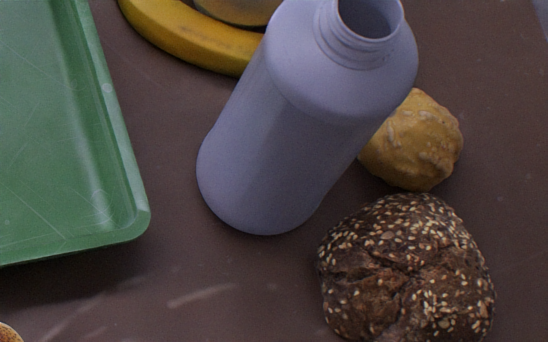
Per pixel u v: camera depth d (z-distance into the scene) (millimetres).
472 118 950
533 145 946
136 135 915
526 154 943
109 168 877
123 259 877
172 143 915
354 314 859
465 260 866
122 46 942
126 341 854
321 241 888
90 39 889
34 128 904
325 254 874
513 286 900
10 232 872
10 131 901
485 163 936
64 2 917
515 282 901
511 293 898
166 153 912
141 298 867
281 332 868
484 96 958
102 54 885
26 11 940
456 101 954
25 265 868
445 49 971
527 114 956
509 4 993
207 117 927
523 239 915
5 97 911
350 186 917
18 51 927
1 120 904
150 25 924
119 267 874
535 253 912
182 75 938
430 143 871
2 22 935
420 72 961
